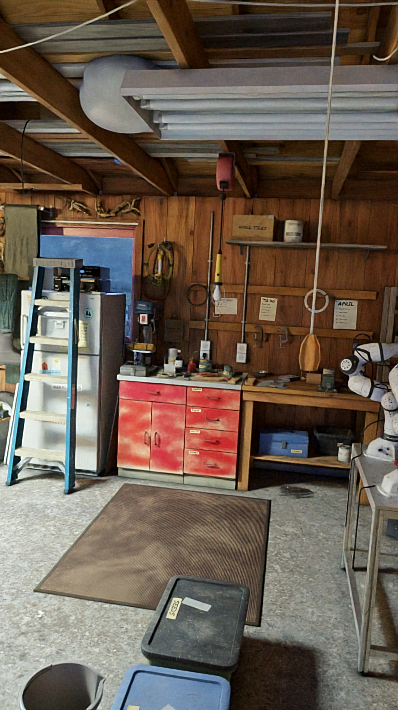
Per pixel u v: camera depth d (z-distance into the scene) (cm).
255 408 484.9
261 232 442.3
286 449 442.3
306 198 465.1
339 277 461.3
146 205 484.3
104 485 436.0
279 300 473.1
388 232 449.4
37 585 289.2
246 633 258.7
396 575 319.1
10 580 293.6
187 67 193.0
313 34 200.5
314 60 224.0
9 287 468.8
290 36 203.0
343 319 464.8
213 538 353.0
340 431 466.4
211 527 368.9
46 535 346.8
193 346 492.8
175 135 249.5
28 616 263.3
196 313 488.4
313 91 180.6
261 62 228.0
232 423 430.3
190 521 376.6
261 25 195.6
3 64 203.6
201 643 210.7
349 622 271.4
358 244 428.7
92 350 433.8
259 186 471.1
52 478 445.5
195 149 380.1
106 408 459.9
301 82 181.9
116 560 319.1
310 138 238.8
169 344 496.7
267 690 222.8
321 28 195.6
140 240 487.3
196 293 486.0
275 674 232.2
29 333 423.4
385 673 236.2
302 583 305.3
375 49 210.3
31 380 423.5
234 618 227.6
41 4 308.0
